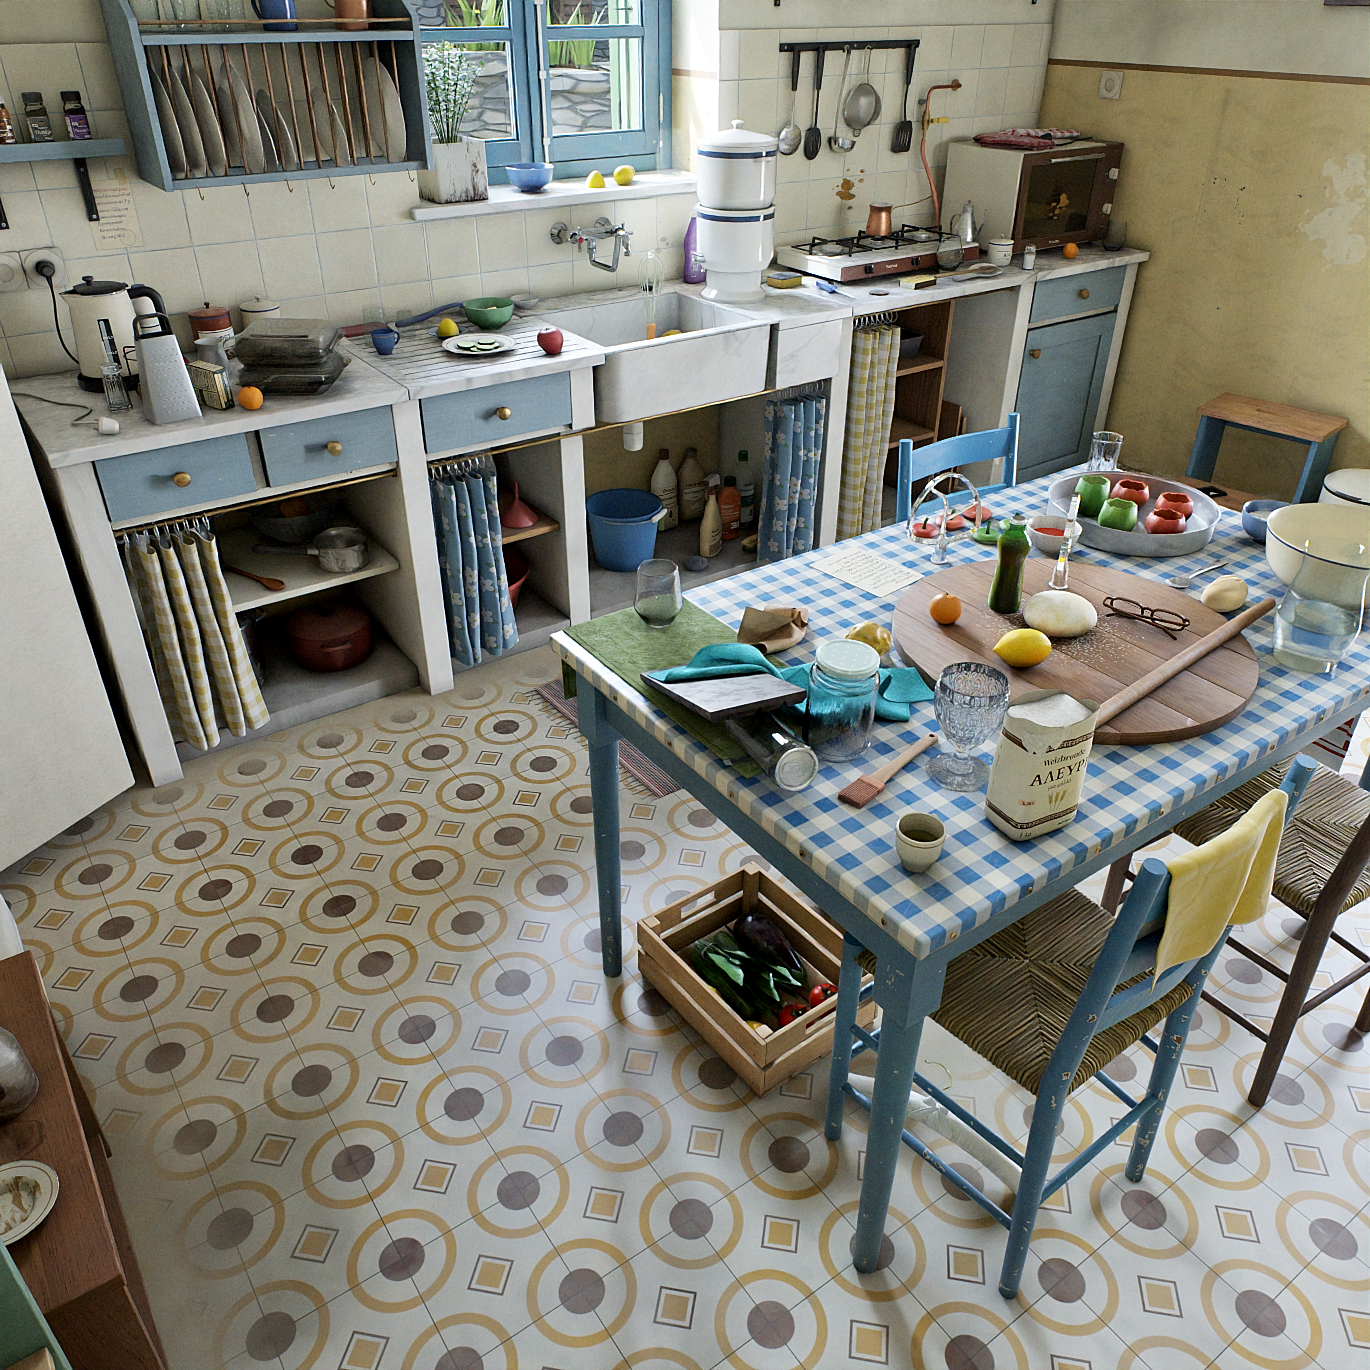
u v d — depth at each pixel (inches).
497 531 116.43
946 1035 82.25
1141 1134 70.11
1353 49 129.99
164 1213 70.11
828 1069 79.65
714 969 84.83
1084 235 157.91
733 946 86.59
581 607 131.19
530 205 125.24
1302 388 146.41
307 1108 76.69
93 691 96.17
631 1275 66.89
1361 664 69.35
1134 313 162.77
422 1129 75.34
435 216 119.67
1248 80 140.40
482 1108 76.77
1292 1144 74.65
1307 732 70.50
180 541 99.02
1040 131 155.06
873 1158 61.22
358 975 87.01
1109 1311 65.19
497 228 125.30
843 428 139.33
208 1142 74.41
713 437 156.93
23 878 96.26
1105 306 158.62
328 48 107.76
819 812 56.72
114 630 98.28
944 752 61.21
